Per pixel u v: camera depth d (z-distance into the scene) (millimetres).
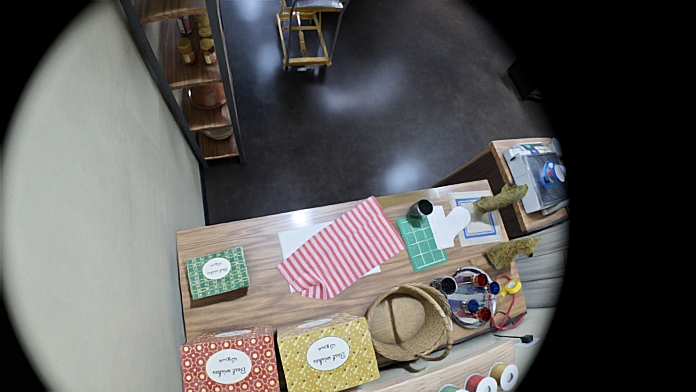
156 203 993
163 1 873
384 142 2212
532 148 1142
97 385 458
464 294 1001
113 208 668
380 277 1010
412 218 1059
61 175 474
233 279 886
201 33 1174
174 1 873
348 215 1065
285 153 2140
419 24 2690
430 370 517
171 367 841
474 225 1086
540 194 1018
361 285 999
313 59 2295
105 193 638
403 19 2694
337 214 1071
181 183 1401
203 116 1606
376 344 853
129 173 795
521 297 1007
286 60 2227
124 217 723
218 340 723
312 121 2235
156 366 736
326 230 1042
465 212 1095
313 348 710
